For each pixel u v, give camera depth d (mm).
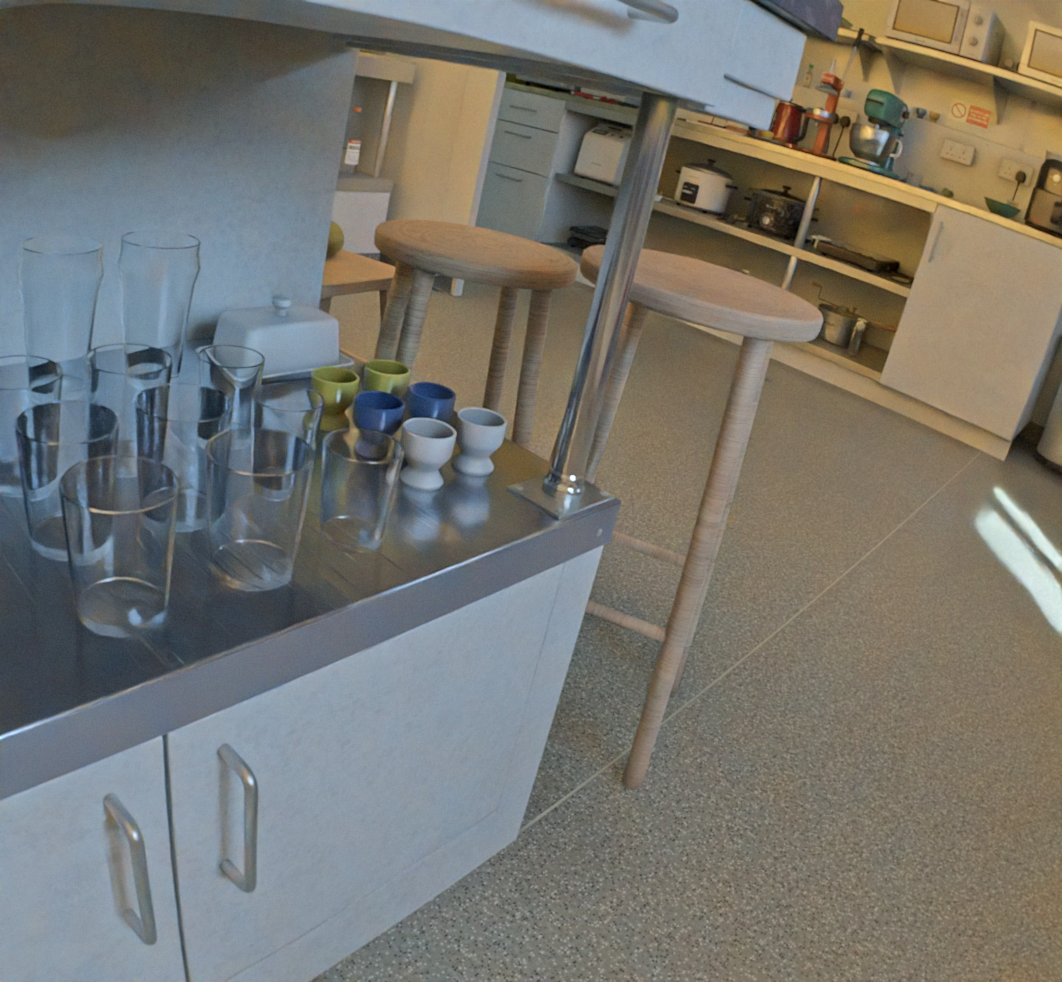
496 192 4458
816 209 3703
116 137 818
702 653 1539
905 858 1142
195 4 541
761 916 1010
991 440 3198
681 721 1349
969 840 1194
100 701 456
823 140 3537
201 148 904
